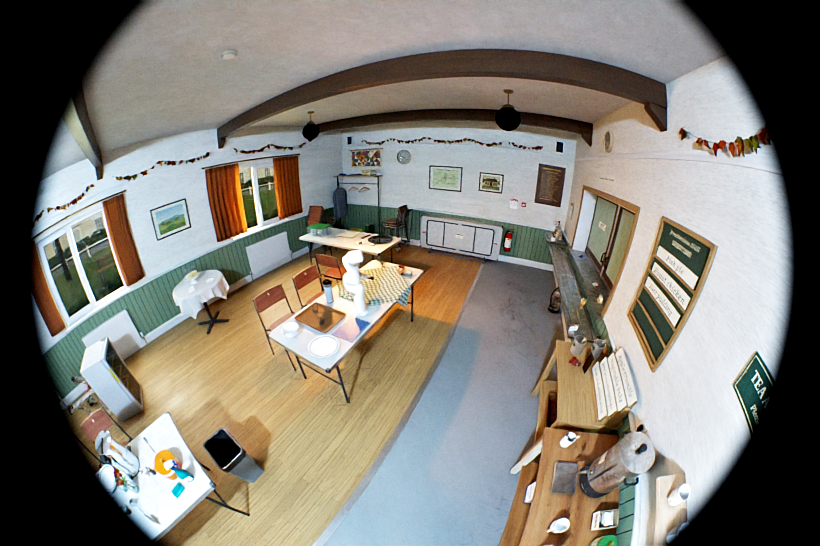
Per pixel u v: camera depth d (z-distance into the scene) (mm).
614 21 413
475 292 3979
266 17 602
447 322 3260
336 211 5934
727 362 293
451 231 5222
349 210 6426
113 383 900
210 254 3226
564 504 613
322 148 5114
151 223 2109
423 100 2867
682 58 319
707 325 487
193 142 2414
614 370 1177
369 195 5978
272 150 3923
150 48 320
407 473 1423
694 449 260
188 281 2578
